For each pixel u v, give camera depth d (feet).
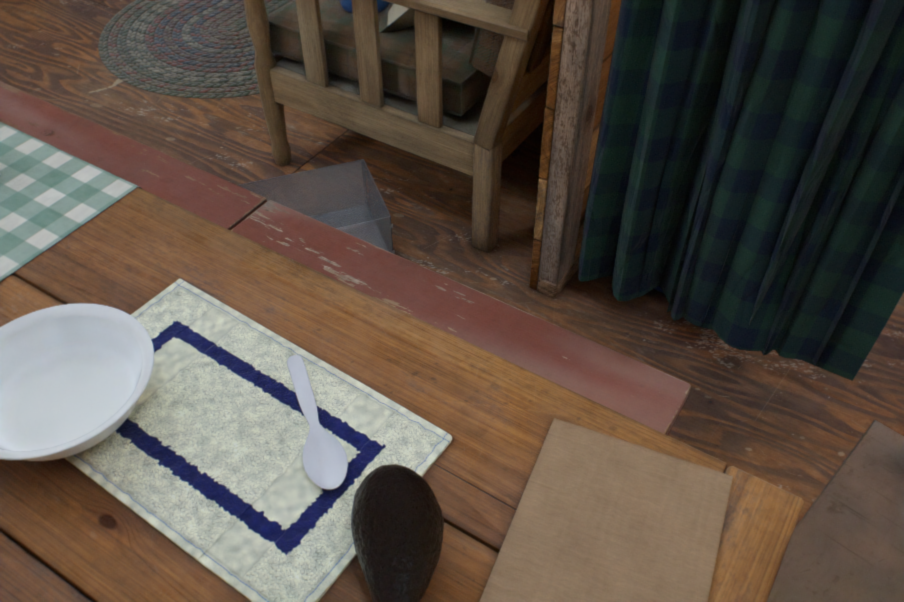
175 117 7.745
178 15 9.166
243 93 8.028
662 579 1.916
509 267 6.287
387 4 6.316
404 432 2.210
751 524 2.032
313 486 2.093
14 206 2.903
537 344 3.763
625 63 4.504
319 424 2.196
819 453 5.097
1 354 2.255
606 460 2.147
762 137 4.339
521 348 3.746
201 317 2.510
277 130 6.926
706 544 1.978
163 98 7.980
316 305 2.565
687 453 2.179
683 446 2.195
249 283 2.634
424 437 2.198
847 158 4.216
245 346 2.427
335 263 4.147
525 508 2.045
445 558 1.969
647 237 5.263
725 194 4.644
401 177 7.088
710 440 5.165
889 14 3.640
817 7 3.836
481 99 6.207
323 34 6.211
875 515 2.495
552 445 2.180
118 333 2.311
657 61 4.386
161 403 2.279
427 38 5.470
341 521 2.023
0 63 8.449
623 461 2.145
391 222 6.663
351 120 6.355
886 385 5.478
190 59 8.502
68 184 2.993
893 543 2.429
